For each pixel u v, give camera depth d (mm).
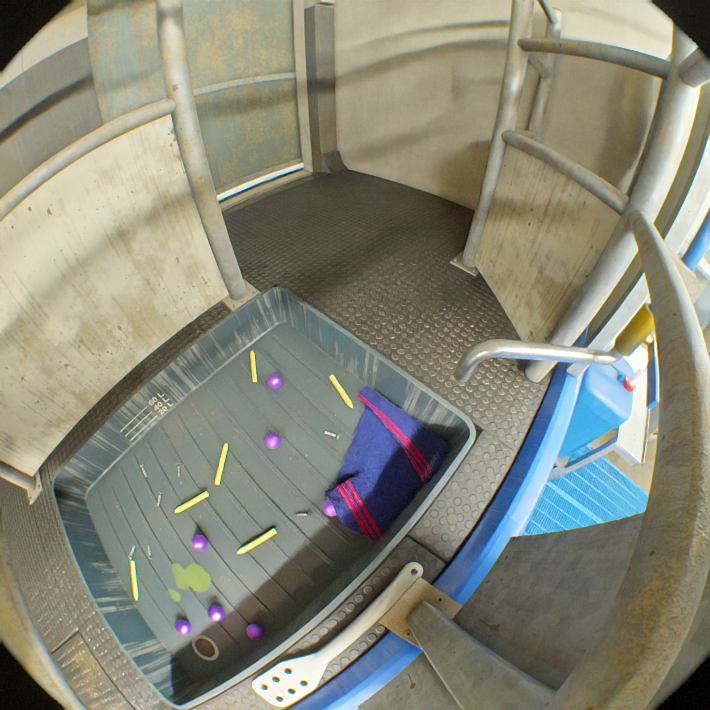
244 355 874
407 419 729
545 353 339
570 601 141
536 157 467
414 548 449
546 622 143
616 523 164
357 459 672
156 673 215
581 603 126
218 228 624
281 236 1069
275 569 513
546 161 437
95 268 423
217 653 349
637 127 429
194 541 496
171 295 646
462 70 758
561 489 1245
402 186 1431
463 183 1218
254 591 474
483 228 808
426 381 671
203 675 294
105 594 317
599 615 97
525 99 698
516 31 275
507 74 398
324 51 950
